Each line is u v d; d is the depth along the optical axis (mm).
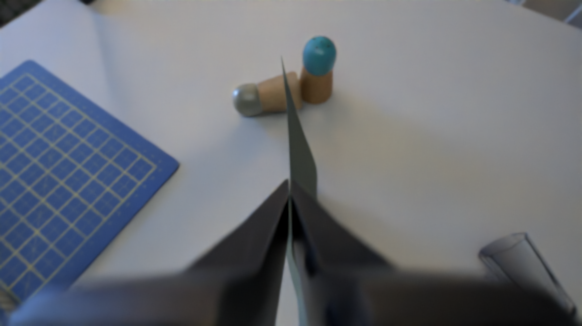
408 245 291
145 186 312
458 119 358
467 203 311
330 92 355
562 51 410
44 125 343
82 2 437
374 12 440
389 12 440
